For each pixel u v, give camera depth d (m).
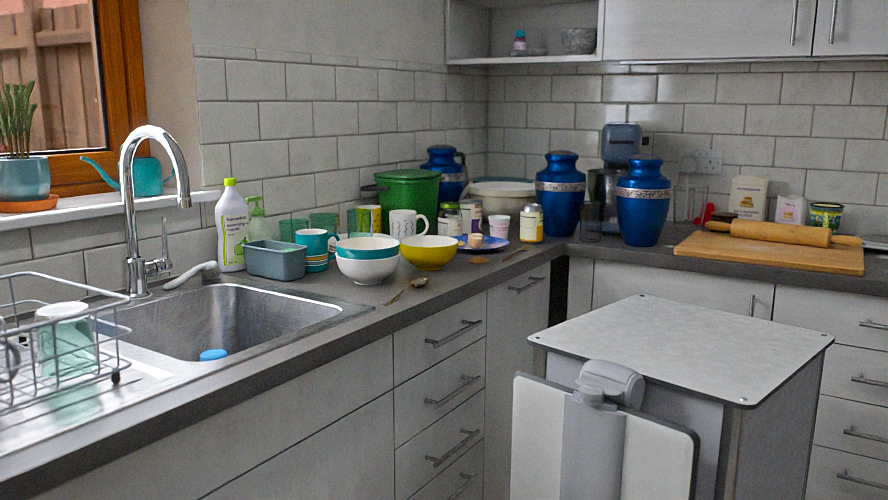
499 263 1.768
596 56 2.181
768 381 1.115
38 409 0.928
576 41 2.274
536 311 2.027
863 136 2.098
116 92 1.660
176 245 1.615
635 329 1.369
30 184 1.327
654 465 1.055
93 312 0.953
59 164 1.564
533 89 2.661
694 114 2.356
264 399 1.128
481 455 1.834
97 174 1.645
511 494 1.280
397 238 1.966
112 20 1.628
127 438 0.874
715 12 1.969
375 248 1.635
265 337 1.512
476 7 2.589
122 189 1.390
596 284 2.052
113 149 1.674
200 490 1.036
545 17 2.562
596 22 2.462
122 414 0.907
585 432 1.117
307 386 1.213
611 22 2.136
